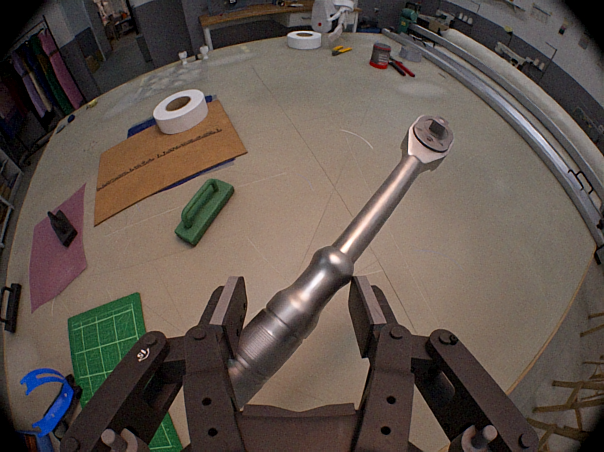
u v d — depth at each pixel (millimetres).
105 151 539
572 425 642
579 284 364
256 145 529
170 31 2129
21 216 437
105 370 284
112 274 374
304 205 451
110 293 356
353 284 114
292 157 511
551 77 1424
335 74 723
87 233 414
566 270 386
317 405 293
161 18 1899
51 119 1884
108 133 591
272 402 293
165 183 472
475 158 547
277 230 426
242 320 110
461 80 804
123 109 659
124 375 53
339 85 681
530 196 497
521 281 378
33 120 1786
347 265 115
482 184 500
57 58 1297
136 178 481
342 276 114
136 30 4001
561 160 549
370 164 507
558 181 550
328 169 496
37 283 344
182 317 347
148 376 58
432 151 153
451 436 52
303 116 587
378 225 129
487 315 350
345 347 335
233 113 596
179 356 70
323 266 114
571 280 372
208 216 412
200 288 372
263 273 388
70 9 2175
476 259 404
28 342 272
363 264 398
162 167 495
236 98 636
